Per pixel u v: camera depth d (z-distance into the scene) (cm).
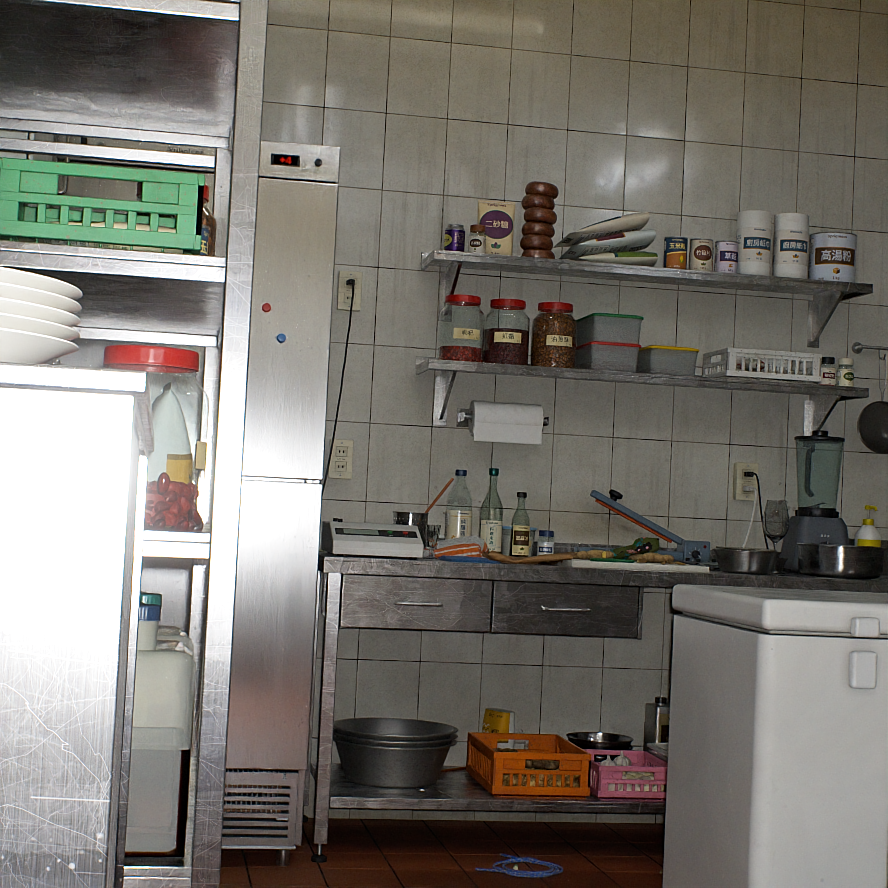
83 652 79.8
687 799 325.7
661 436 533.3
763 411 539.8
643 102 536.7
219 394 181.8
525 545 498.8
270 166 437.9
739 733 299.3
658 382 506.5
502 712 504.4
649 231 511.8
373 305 518.0
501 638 521.2
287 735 432.4
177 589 428.8
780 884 289.2
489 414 509.3
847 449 544.5
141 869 181.3
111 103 245.7
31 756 79.2
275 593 433.3
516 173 528.1
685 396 535.2
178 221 187.7
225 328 182.2
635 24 537.2
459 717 517.8
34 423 79.8
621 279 530.0
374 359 517.4
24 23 206.1
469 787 474.4
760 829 289.6
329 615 448.9
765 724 290.4
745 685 297.7
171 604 428.3
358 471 515.1
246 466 433.2
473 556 477.2
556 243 529.5
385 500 516.2
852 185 548.6
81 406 80.3
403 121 522.1
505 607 456.6
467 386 522.4
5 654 79.2
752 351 512.6
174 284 202.8
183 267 184.8
